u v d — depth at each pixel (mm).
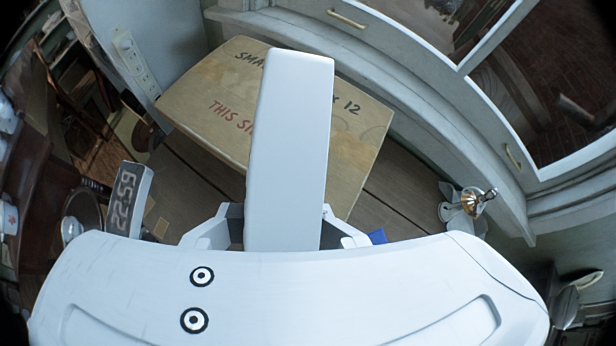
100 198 289
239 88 260
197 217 290
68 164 218
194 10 336
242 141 235
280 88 76
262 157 75
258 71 277
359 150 264
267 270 53
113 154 800
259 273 52
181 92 241
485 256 57
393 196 374
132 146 832
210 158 327
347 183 245
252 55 288
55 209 174
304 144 79
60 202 192
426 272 54
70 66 470
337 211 231
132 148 829
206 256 54
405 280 52
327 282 51
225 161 248
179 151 318
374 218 351
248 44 297
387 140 416
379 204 362
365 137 273
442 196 402
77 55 547
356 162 257
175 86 242
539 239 308
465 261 57
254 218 74
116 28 174
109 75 647
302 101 79
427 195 393
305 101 79
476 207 295
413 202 379
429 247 66
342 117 277
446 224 381
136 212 243
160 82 409
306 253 63
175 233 272
